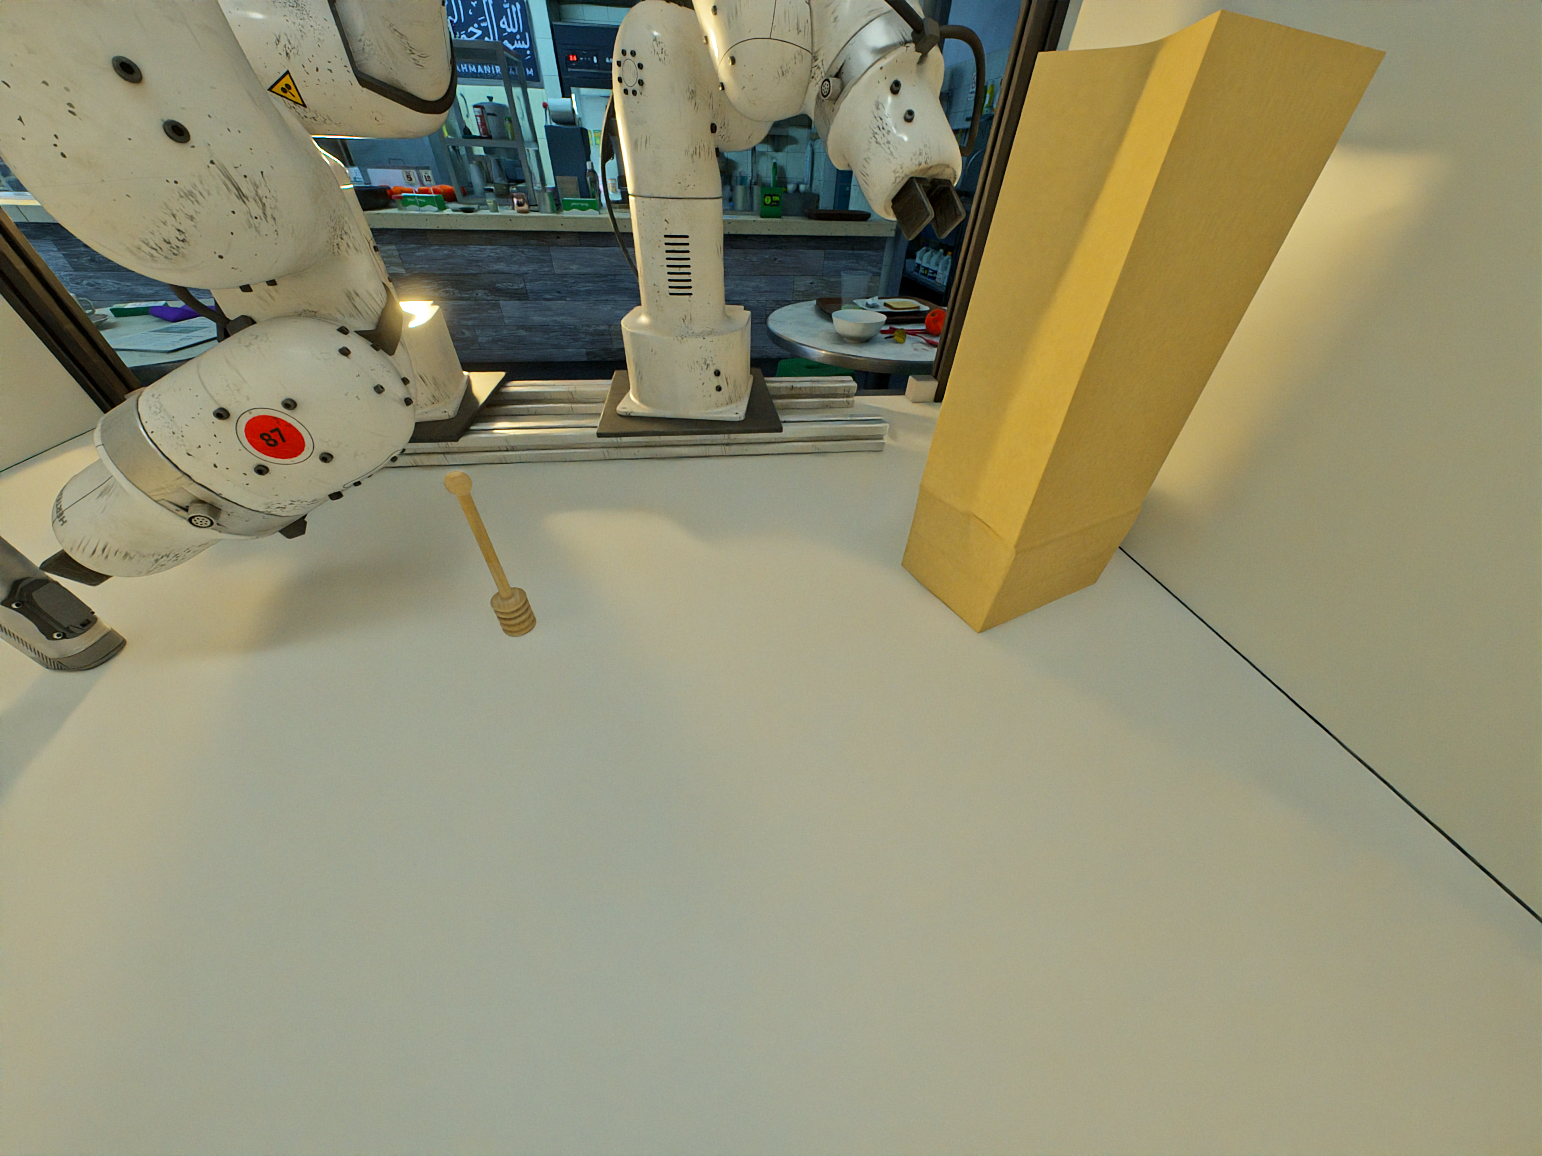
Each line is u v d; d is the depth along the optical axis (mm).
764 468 489
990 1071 166
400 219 2748
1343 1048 173
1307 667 280
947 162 293
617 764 247
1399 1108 162
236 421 216
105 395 518
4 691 269
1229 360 311
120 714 260
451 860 211
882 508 437
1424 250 226
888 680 291
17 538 372
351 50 342
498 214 2794
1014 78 448
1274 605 294
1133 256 194
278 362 214
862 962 188
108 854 209
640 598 340
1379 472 245
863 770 248
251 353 212
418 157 3444
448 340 512
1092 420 244
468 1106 157
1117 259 198
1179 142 174
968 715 274
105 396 518
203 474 223
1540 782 203
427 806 228
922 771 248
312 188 218
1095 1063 168
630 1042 169
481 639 307
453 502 426
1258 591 303
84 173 162
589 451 483
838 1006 178
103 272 2823
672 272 425
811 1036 172
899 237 3206
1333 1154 154
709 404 485
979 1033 173
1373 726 254
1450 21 214
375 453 248
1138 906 205
